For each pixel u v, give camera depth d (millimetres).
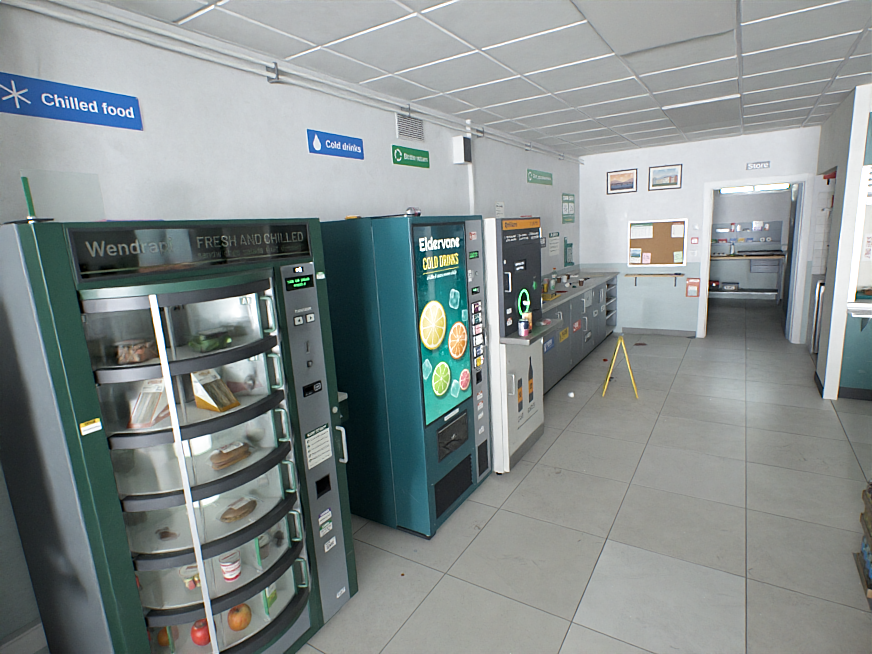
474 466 3127
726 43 2769
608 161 7129
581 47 2696
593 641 2050
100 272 1265
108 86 1926
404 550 2703
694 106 4272
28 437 1440
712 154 6435
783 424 3996
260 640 1564
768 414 4208
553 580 2411
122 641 1376
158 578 1605
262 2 1966
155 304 1268
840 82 3808
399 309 2503
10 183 1687
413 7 2106
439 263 2631
